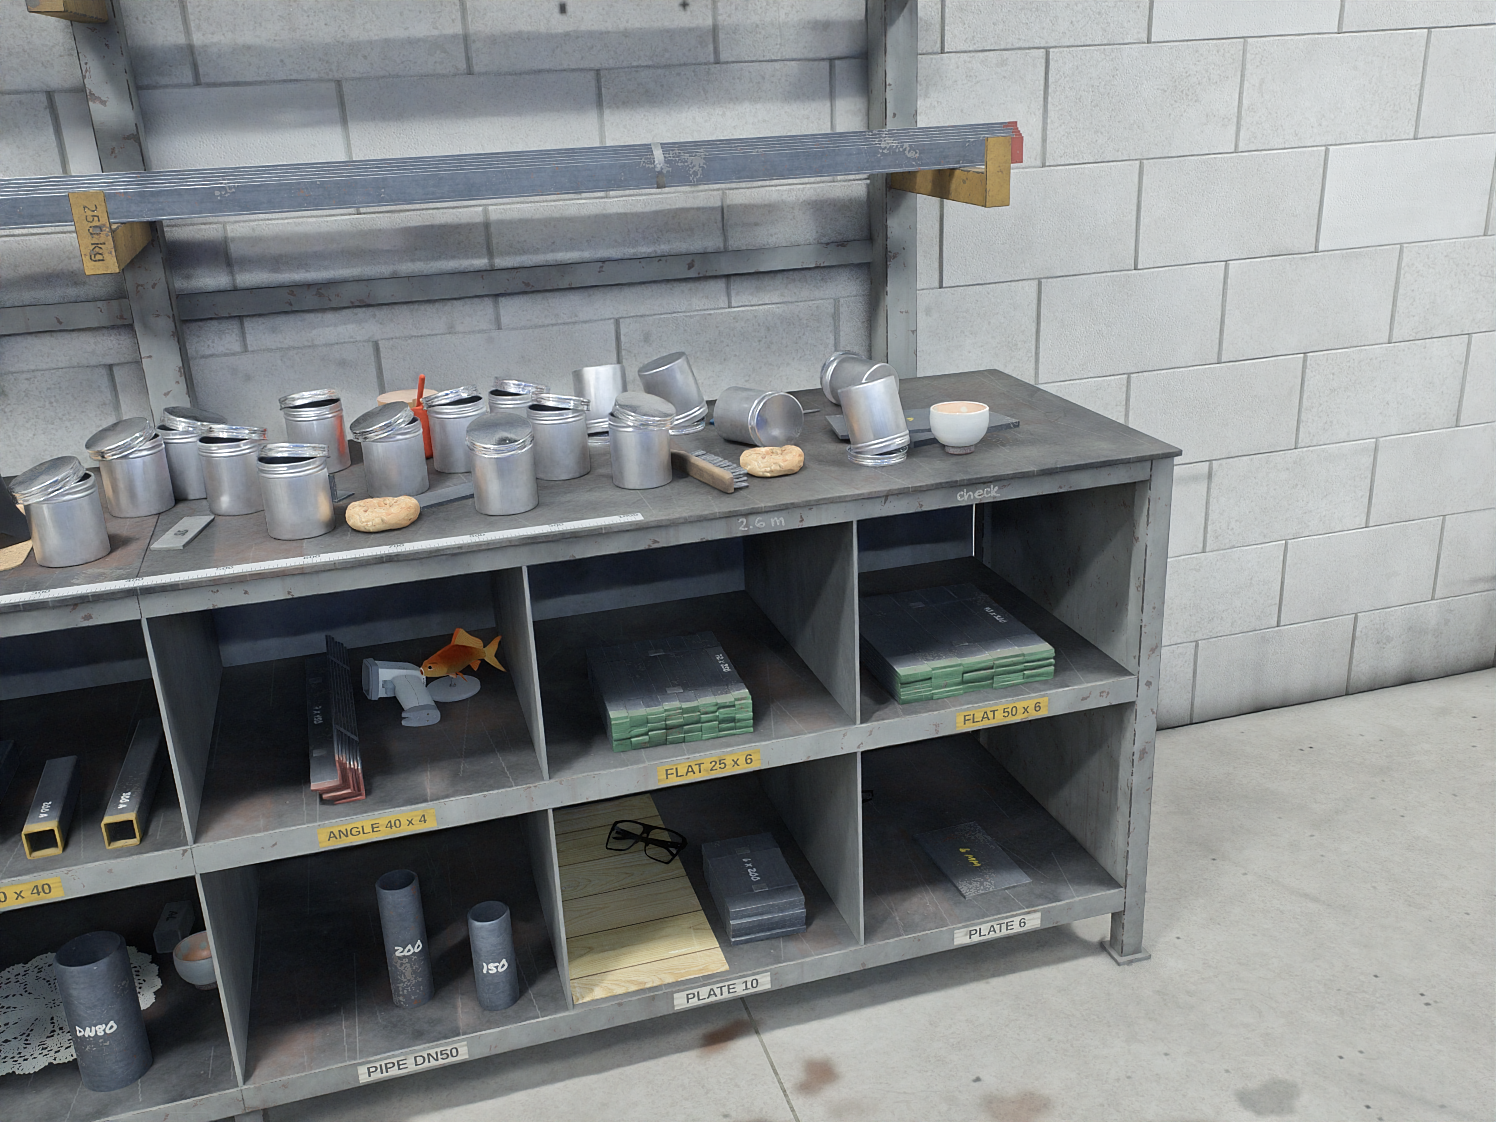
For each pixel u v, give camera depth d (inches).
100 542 66.84
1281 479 113.84
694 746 76.19
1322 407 112.69
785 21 90.16
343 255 86.90
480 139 87.03
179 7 80.00
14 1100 73.68
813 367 98.59
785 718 78.95
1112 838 89.57
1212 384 108.86
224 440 74.24
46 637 85.36
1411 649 124.09
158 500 73.36
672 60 88.90
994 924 85.19
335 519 71.37
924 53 93.59
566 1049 83.55
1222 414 110.04
